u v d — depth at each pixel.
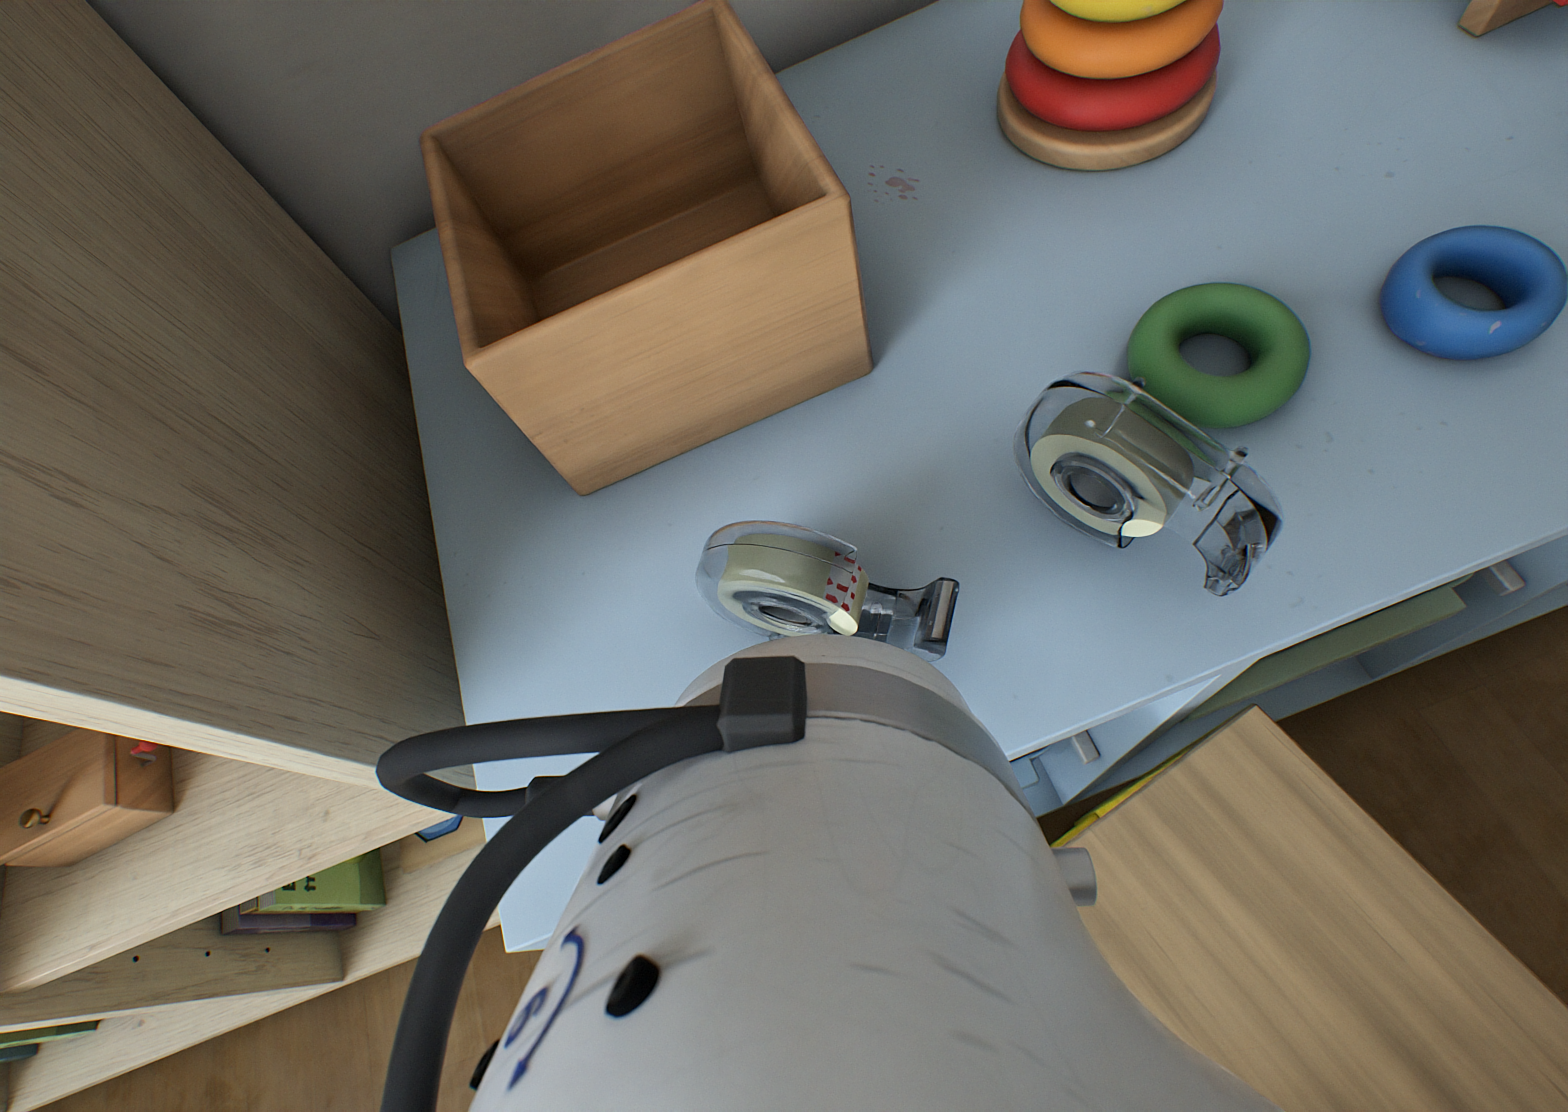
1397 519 0.295
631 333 0.301
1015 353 0.362
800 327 0.330
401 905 0.787
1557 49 0.364
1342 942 0.321
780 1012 0.058
